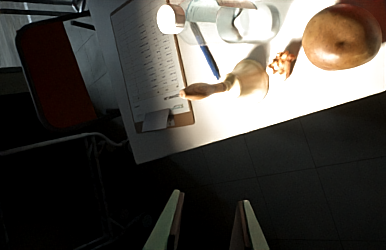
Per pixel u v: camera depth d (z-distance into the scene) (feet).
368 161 3.814
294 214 4.677
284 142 4.571
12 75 9.437
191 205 6.311
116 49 2.776
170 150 2.508
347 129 3.917
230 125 2.028
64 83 3.991
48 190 7.913
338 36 1.262
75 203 9.689
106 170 8.561
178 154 6.300
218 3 1.319
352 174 3.976
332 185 4.186
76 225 9.562
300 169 4.471
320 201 4.348
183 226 6.622
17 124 7.828
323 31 1.288
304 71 1.618
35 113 8.160
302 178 4.476
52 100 3.914
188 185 6.261
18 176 7.567
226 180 5.514
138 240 8.050
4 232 5.631
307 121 4.265
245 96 1.773
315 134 4.220
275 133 4.648
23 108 8.005
